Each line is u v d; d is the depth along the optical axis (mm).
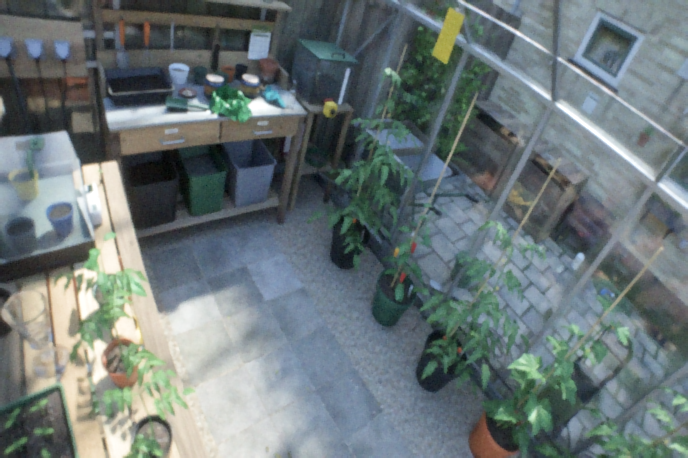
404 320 2506
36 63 1525
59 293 949
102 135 2032
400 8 2201
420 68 3665
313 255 2650
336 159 2899
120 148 1653
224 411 1668
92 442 738
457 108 3550
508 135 4781
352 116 3461
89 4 1598
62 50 1513
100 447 738
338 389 1973
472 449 1930
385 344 2306
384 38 3109
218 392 1722
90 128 1956
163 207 2047
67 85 1738
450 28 1596
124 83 1730
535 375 1541
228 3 2089
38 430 655
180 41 2036
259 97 2193
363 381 2061
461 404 2157
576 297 3526
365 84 3312
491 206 4269
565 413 2037
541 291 3366
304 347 2088
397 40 3221
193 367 1761
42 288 937
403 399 2063
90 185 1178
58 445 675
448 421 2049
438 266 3072
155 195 1958
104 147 2083
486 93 4853
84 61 1666
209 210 2309
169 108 1771
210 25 2025
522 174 4029
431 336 2170
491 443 1763
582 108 3993
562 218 4312
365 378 2079
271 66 2285
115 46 1762
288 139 2771
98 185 1301
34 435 669
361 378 2071
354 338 2258
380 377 2119
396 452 1817
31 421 683
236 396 1743
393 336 2374
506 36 4321
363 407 1945
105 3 1643
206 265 2245
